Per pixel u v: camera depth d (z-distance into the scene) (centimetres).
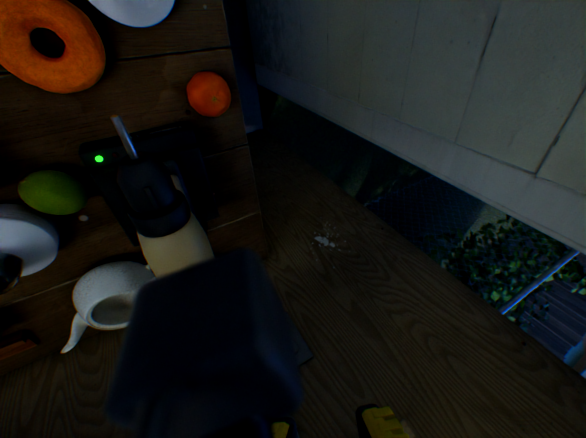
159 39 36.9
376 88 67.5
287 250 74.5
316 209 88.0
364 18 62.7
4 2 26.5
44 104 34.7
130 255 51.5
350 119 79.4
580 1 33.8
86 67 32.0
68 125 36.9
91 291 44.4
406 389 47.5
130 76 37.5
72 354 54.4
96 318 49.7
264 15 102.3
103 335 57.3
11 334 47.9
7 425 45.4
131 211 25.6
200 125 45.6
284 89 108.2
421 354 52.0
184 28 37.6
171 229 26.2
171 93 41.0
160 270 28.5
